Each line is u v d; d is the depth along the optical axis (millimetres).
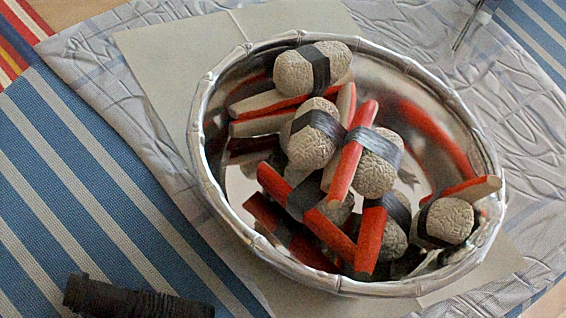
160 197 812
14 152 799
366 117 805
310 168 796
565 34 1064
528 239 889
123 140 834
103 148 824
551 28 1063
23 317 722
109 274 761
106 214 790
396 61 879
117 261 769
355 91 854
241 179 831
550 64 1030
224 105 832
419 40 996
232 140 848
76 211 784
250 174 836
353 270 769
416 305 817
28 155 801
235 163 838
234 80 838
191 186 825
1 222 761
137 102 859
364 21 990
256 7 960
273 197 816
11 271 740
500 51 1019
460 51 1003
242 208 815
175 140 846
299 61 825
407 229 813
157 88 873
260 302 781
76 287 715
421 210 813
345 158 775
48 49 865
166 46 902
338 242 791
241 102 833
